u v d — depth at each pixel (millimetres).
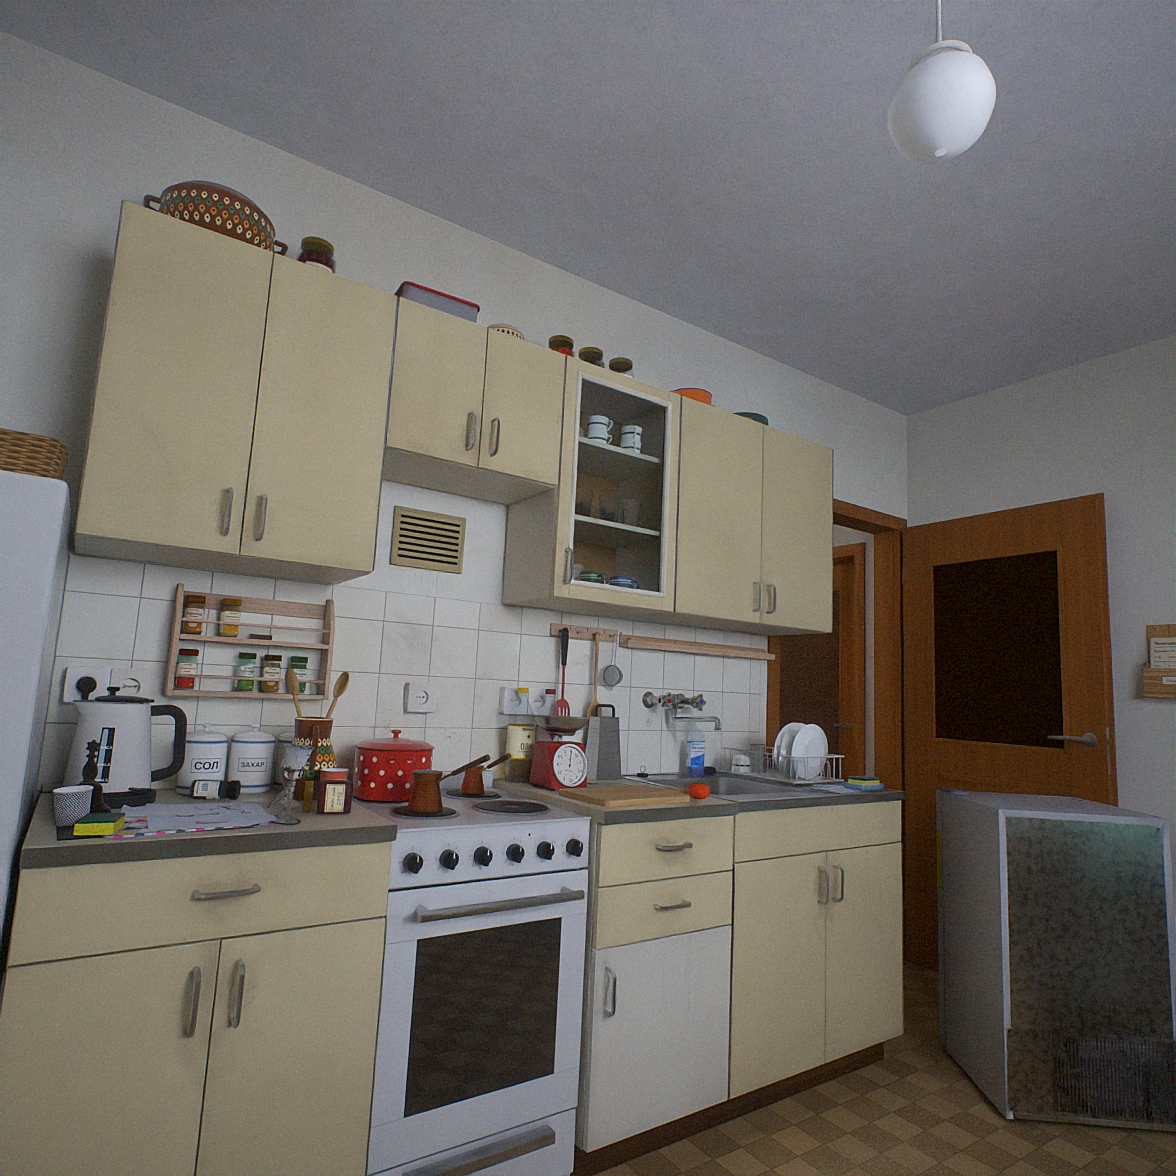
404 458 1920
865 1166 1833
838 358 3139
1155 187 2036
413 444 1867
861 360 3147
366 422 1802
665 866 1860
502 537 2353
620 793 1953
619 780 2373
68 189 1762
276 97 1870
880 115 1833
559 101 1839
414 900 1519
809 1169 1811
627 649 2593
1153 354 2864
